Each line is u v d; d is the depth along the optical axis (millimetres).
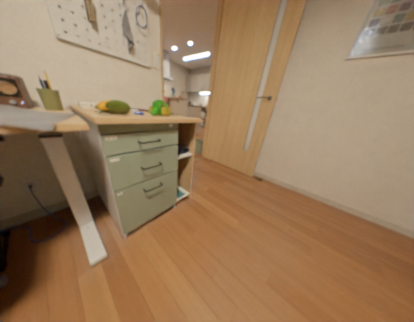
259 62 1314
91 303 524
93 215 910
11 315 476
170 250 746
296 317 548
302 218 1099
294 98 1289
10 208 758
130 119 526
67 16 670
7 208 749
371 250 883
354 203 1196
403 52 848
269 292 616
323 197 1336
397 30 847
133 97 1048
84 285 571
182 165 1127
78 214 753
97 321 484
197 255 736
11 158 701
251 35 1300
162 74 1154
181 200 1149
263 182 1612
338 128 1142
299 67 1208
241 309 553
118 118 493
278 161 1534
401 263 820
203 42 3266
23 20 596
